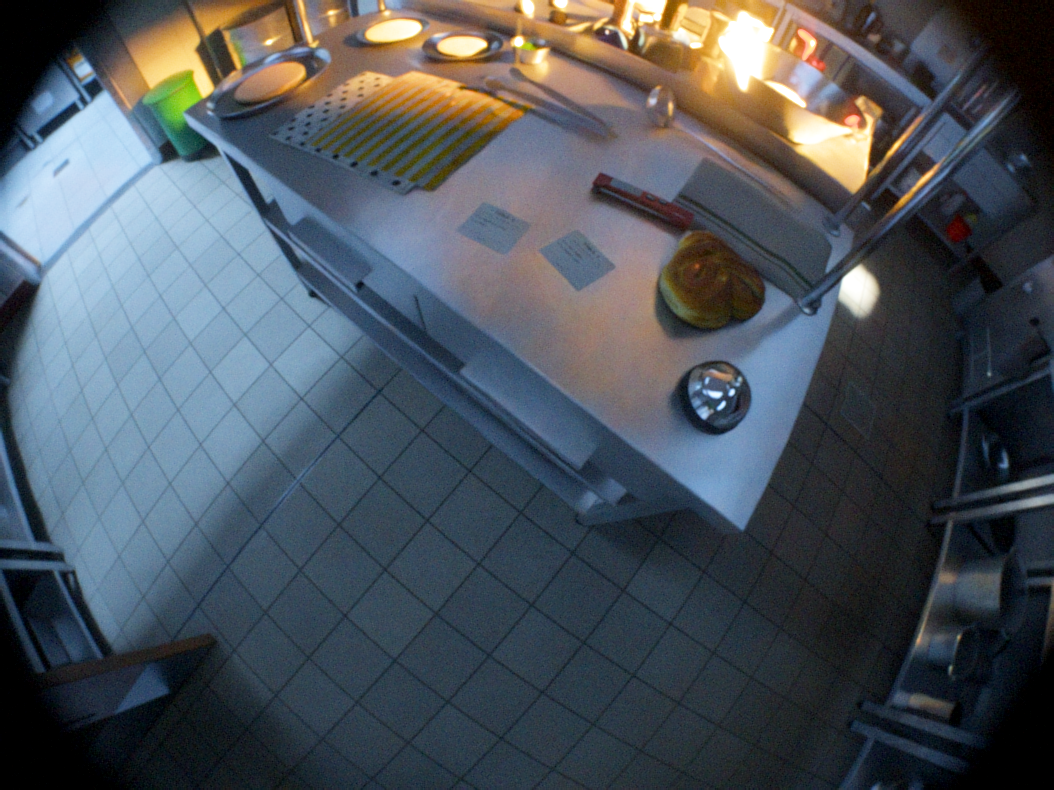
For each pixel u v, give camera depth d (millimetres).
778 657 1072
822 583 1170
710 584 1157
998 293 1360
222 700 867
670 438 419
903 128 1874
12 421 1038
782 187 606
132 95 1227
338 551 1102
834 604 1143
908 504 1301
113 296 1321
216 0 1198
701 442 421
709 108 638
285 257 1146
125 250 1417
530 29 708
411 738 919
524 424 518
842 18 1444
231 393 1234
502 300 459
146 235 1455
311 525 1119
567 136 582
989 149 1275
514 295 463
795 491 1287
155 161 1619
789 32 1909
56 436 1064
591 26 771
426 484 1201
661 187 557
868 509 1281
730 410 392
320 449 1204
